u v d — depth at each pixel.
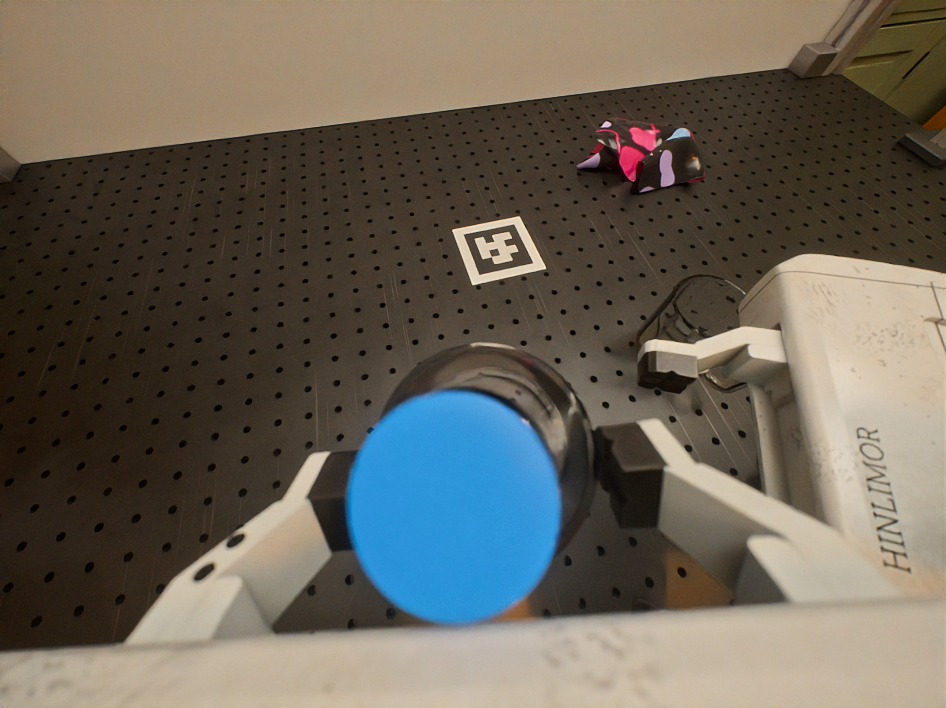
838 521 0.098
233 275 0.376
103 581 0.240
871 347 0.119
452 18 0.438
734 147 0.490
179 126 0.469
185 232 0.404
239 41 0.410
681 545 0.073
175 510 0.269
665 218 0.419
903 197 0.440
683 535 0.072
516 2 0.440
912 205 0.433
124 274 0.373
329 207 0.426
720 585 0.241
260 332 0.338
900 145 0.495
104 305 0.353
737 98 0.555
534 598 0.237
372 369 0.320
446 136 0.506
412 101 0.510
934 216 0.423
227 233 0.403
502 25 0.457
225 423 0.294
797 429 0.127
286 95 0.467
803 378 0.119
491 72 0.502
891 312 0.124
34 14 0.356
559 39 0.486
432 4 0.422
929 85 0.934
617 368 0.321
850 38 0.546
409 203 0.430
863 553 0.093
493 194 0.439
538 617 0.232
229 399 0.305
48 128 0.438
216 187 0.443
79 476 0.273
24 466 0.277
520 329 0.342
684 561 0.248
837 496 0.101
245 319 0.346
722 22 0.517
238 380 0.314
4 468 0.276
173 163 0.466
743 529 0.060
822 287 0.133
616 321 0.347
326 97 0.480
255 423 0.295
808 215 0.423
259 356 0.326
